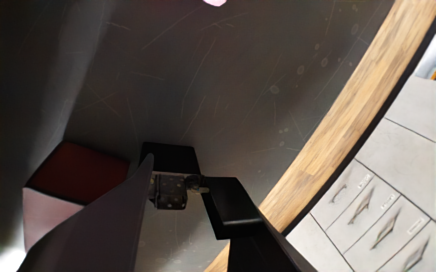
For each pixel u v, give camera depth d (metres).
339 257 1.054
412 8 0.892
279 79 0.138
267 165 0.174
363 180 1.101
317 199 1.420
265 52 0.126
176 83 0.124
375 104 1.171
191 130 0.142
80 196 0.095
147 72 0.117
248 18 0.114
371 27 0.132
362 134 1.264
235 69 0.128
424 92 0.903
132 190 0.064
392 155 0.989
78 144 0.127
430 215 0.729
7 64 0.093
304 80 0.142
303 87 0.145
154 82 0.121
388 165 0.994
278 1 0.112
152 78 0.119
